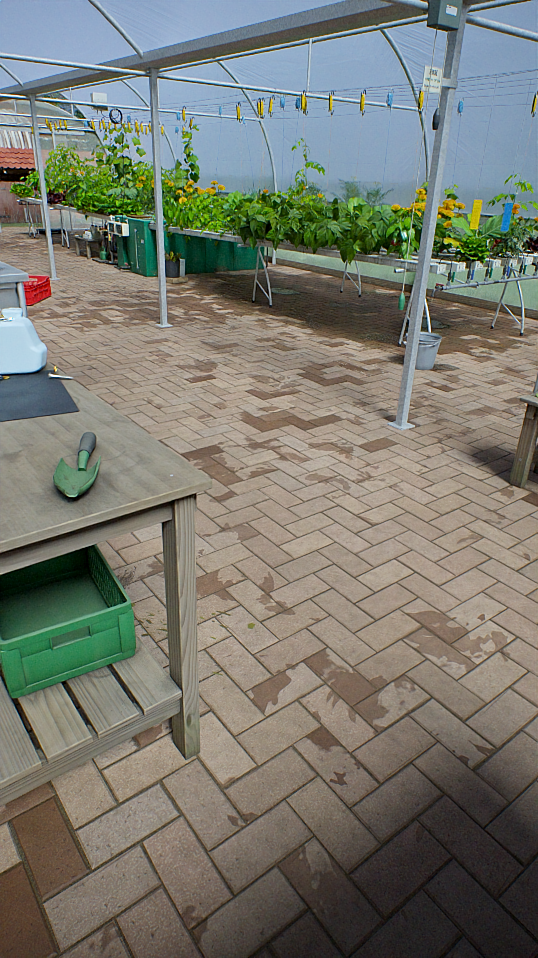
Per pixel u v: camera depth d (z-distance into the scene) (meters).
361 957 1.167
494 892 1.282
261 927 1.207
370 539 2.506
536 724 1.681
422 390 4.287
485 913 1.244
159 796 1.453
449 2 2.591
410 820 1.421
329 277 8.797
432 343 4.604
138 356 4.808
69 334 5.360
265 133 8.899
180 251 8.396
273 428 3.554
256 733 1.623
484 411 3.940
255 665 1.847
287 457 3.200
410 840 1.376
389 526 2.606
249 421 3.641
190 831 1.378
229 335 5.519
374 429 3.596
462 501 2.827
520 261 5.307
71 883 1.272
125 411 3.718
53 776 1.303
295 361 4.829
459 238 5.056
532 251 5.245
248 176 9.807
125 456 1.282
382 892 1.275
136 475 1.205
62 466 1.166
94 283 7.709
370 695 1.758
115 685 1.431
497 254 5.006
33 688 1.391
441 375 4.625
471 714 1.709
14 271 3.088
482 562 2.389
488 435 3.571
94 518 1.069
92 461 1.255
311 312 6.542
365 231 4.984
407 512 2.725
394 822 1.413
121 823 1.389
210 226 7.301
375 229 4.982
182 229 7.356
